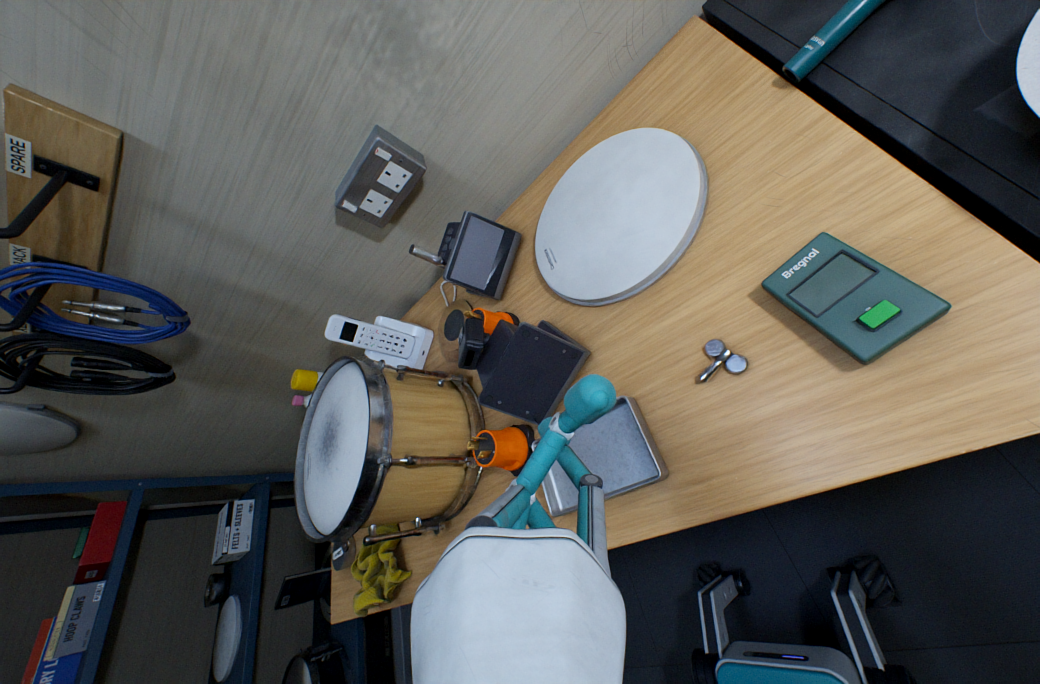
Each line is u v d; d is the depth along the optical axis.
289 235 0.661
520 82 0.546
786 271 0.343
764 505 0.335
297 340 0.911
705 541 1.125
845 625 0.699
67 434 0.959
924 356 0.287
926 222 0.303
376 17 0.444
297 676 1.444
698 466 0.379
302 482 0.612
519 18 0.481
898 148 0.334
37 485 1.110
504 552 0.132
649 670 1.150
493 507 0.167
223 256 0.663
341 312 0.867
